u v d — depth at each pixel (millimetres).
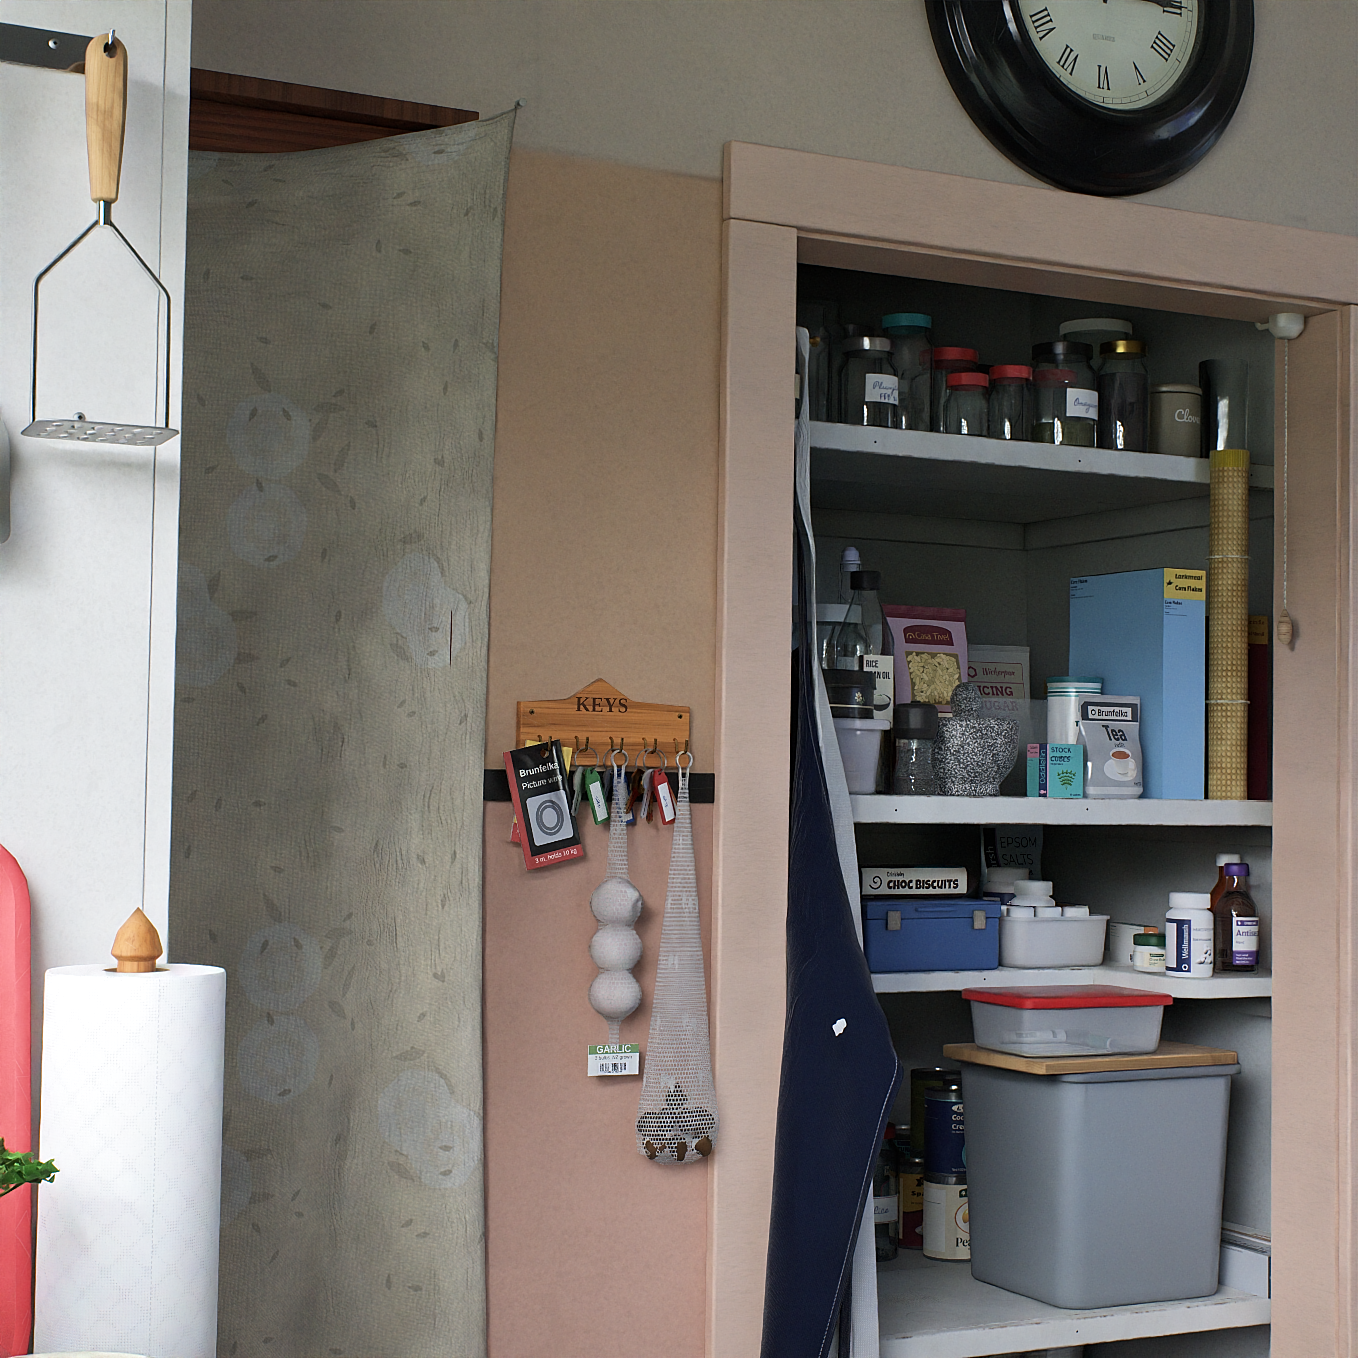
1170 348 3299
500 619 2325
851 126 2529
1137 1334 2807
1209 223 2721
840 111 2523
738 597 2425
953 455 2802
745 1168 2407
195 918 2185
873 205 2514
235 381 2215
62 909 1520
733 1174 2401
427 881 2290
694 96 2443
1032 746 2806
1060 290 2745
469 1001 2274
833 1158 2377
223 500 2206
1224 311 2851
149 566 1553
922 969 2930
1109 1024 3368
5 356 1515
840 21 2527
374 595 2255
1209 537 2949
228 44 2219
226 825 2197
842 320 3452
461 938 2277
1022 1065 2783
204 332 2209
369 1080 2268
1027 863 3405
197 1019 1413
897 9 2560
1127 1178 2833
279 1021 2196
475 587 2306
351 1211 2258
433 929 2285
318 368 2249
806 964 2409
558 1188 2333
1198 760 2917
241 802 2202
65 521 1529
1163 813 2850
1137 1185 2840
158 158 1565
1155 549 3313
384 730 2250
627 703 2372
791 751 2525
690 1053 2351
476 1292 2260
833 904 2419
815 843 2437
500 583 2326
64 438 1512
